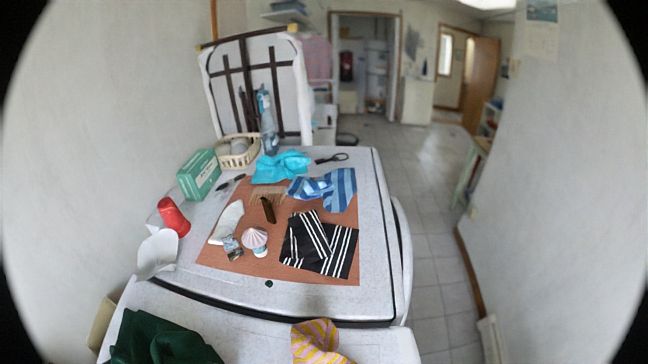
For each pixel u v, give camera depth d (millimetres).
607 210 229
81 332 152
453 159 2680
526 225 762
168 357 201
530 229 725
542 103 593
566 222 470
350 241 486
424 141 3123
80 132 254
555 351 272
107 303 299
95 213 326
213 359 236
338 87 3644
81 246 257
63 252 186
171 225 456
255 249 431
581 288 287
